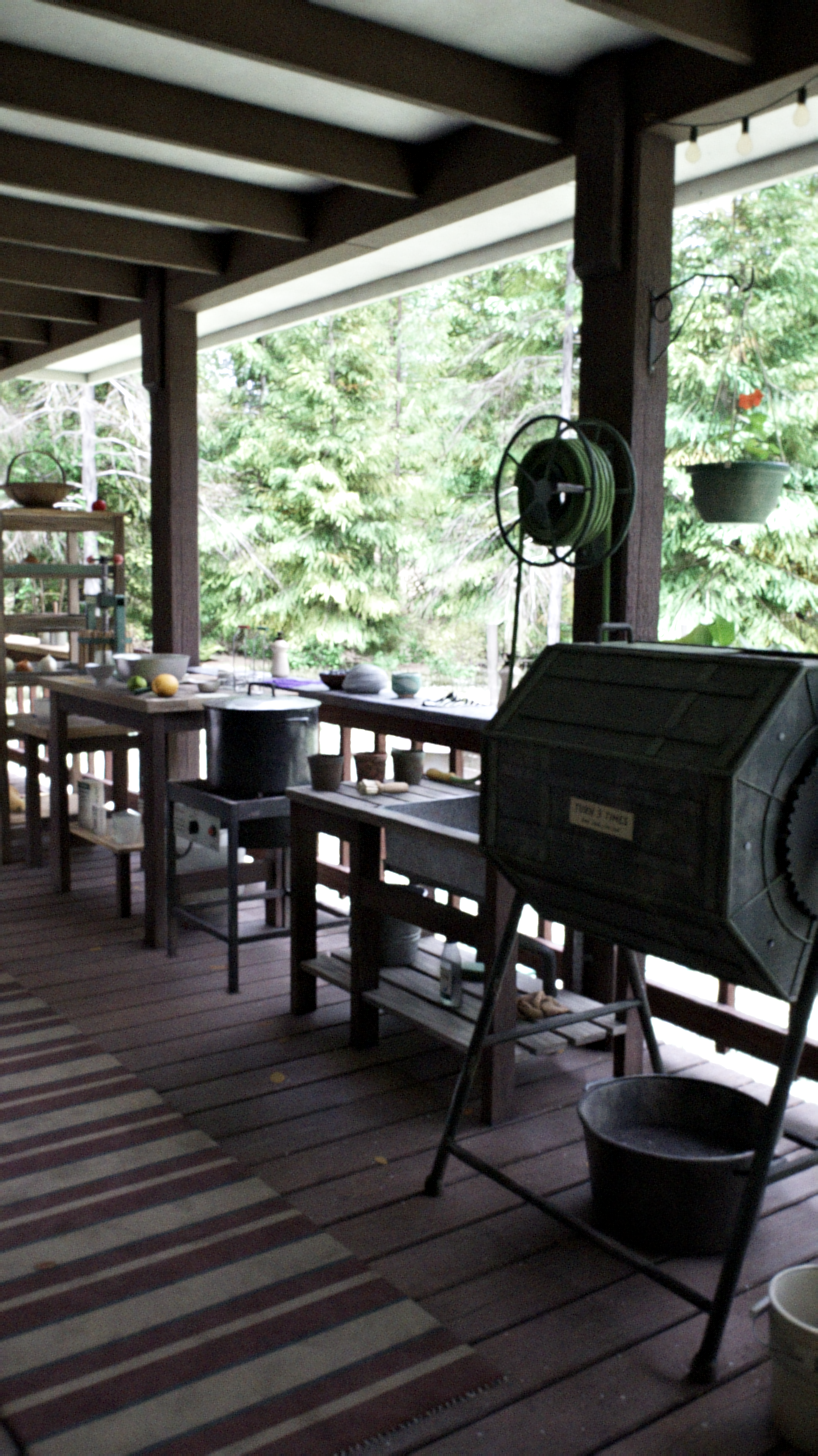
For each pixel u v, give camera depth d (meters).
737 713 1.985
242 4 2.626
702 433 22.121
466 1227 2.352
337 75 2.771
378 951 3.214
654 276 3.027
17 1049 3.172
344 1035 3.315
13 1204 2.402
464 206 3.584
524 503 3.105
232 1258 2.223
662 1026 5.763
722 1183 2.223
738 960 2.026
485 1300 2.117
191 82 3.180
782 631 22.193
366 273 5.206
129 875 4.386
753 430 2.751
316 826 3.314
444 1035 2.917
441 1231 2.339
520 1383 1.902
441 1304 2.104
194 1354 1.951
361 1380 1.893
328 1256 2.233
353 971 3.204
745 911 1.940
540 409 25.998
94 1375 1.898
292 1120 2.799
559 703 2.292
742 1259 1.927
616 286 3.035
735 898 1.923
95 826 4.592
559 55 2.987
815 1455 1.746
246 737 3.667
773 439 23.533
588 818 2.153
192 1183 2.492
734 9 2.602
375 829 3.169
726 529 22.034
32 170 3.603
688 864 1.969
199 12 2.574
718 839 1.920
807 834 1.984
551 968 3.162
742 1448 1.767
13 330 6.006
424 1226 2.354
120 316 5.421
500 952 2.513
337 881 4.428
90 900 4.626
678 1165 2.212
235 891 3.593
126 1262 2.207
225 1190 2.466
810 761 1.988
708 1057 5.509
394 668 24.752
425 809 3.237
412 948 3.430
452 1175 2.553
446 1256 2.252
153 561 5.274
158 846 4.006
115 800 5.297
